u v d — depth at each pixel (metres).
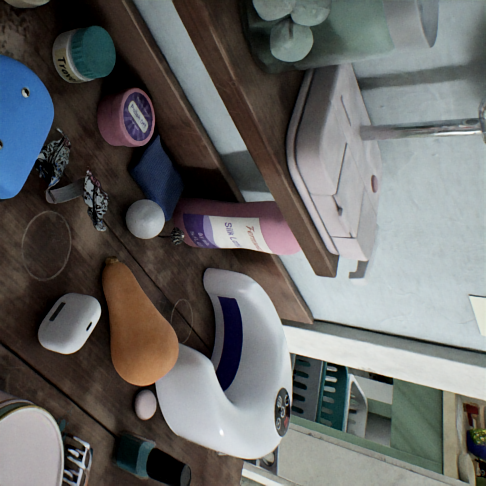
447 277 0.607
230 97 0.342
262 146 0.366
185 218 0.611
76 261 0.489
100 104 0.527
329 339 0.803
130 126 0.515
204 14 0.302
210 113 0.563
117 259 0.510
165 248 0.610
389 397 2.848
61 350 0.419
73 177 0.493
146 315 0.491
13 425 0.350
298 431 1.736
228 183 0.621
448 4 0.380
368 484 1.560
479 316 0.634
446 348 0.712
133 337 0.483
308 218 0.414
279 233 0.546
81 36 0.460
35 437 0.364
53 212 0.469
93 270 0.507
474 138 0.454
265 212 0.552
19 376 0.428
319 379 2.291
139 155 0.571
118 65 0.543
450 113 0.445
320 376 2.302
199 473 0.631
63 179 0.482
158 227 0.529
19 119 0.351
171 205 0.606
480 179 0.484
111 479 0.509
